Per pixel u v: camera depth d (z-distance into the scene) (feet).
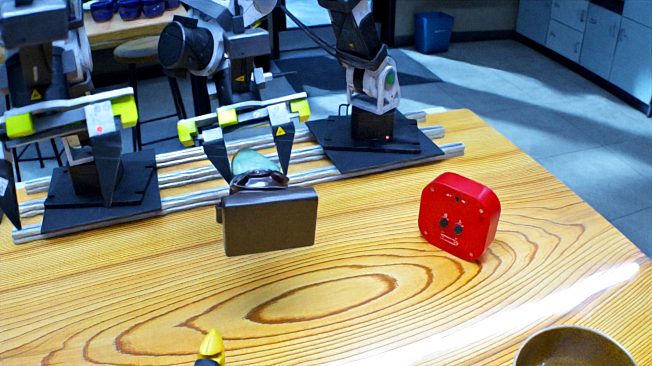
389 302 2.099
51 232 2.442
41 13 0.844
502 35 14.610
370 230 2.507
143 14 5.032
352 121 2.992
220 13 1.790
